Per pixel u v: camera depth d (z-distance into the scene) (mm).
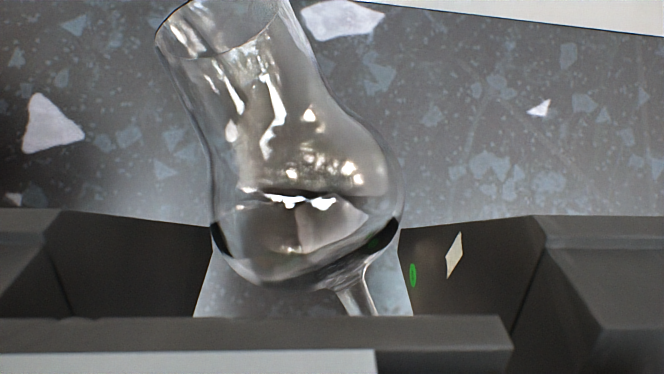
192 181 177
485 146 189
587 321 51
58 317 58
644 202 193
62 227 58
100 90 178
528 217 64
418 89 189
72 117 176
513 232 68
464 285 89
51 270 56
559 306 56
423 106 189
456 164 187
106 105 177
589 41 199
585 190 191
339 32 189
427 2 188
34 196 171
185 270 117
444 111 189
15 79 175
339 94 186
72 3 181
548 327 59
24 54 177
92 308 66
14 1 179
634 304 51
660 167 195
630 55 200
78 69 178
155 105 179
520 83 194
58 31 179
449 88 191
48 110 175
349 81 187
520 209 188
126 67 180
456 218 185
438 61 192
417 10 193
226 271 175
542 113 193
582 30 199
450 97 190
